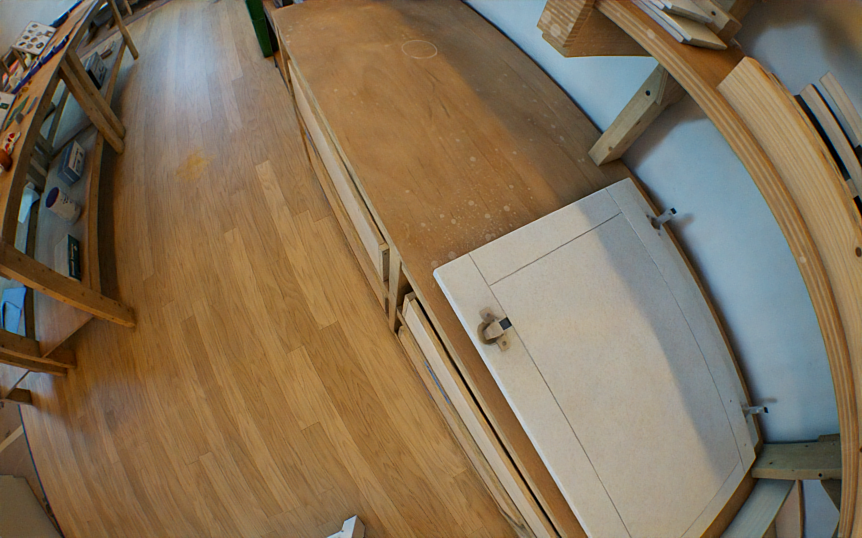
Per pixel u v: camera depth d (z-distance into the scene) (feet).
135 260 3.840
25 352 1.887
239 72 5.270
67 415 2.749
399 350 4.213
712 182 1.645
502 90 2.181
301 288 4.234
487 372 1.553
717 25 0.669
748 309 1.709
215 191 4.423
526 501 1.962
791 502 1.267
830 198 0.367
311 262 4.363
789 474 1.222
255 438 3.535
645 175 2.127
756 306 1.637
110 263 3.715
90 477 2.563
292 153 4.835
